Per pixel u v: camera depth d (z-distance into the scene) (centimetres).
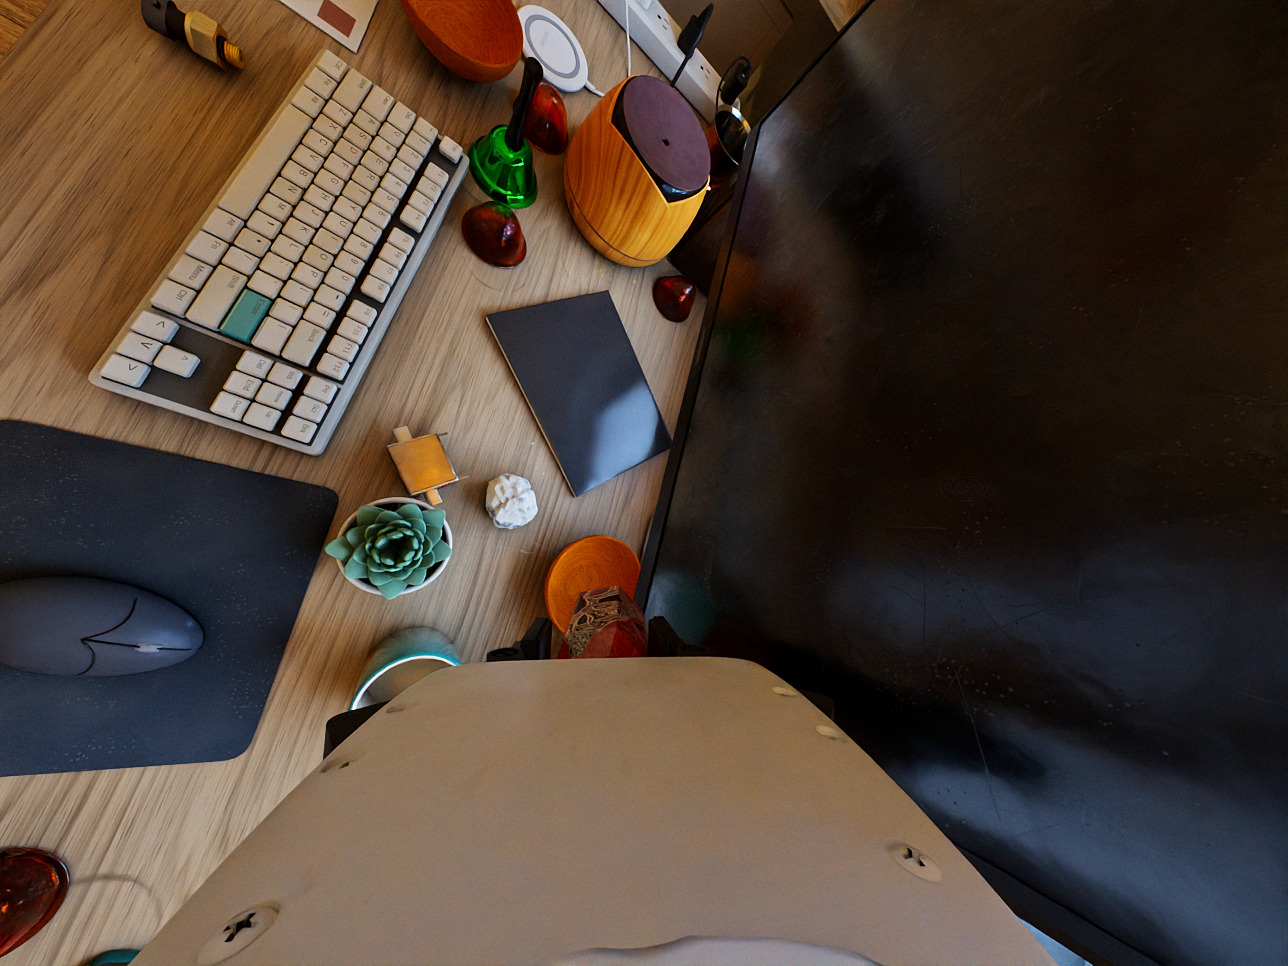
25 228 26.4
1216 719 8.5
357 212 34.3
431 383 39.4
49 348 26.7
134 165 29.2
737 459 24.6
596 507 48.9
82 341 27.4
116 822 27.1
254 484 31.7
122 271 28.6
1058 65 16.0
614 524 50.1
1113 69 14.3
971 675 12.1
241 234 30.3
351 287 34.0
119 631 25.4
